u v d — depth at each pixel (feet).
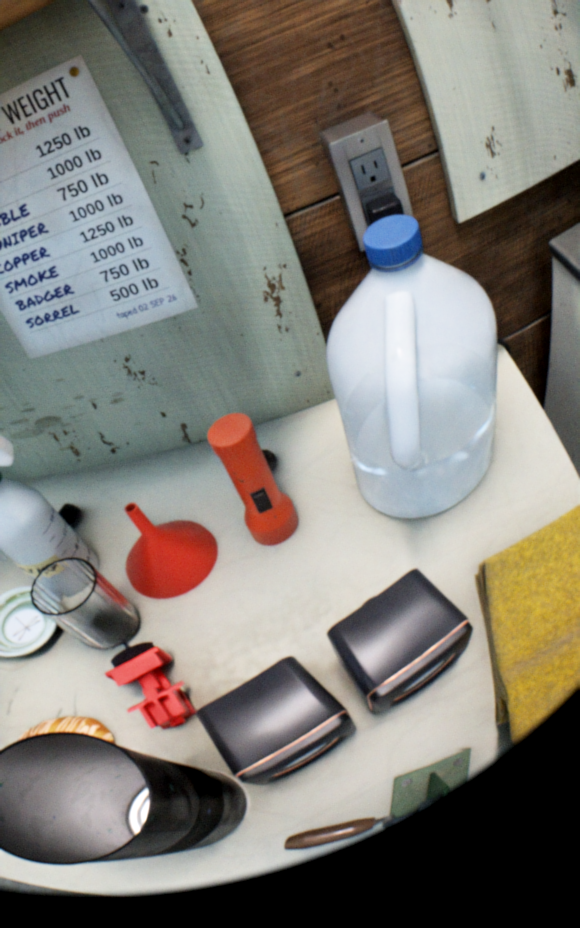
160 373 1.896
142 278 1.759
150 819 0.333
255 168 1.560
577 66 1.180
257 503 1.307
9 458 1.431
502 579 0.703
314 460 1.617
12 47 1.548
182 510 1.713
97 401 1.996
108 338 1.873
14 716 1.067
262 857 0.306
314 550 1.280
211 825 0.407
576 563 0.576
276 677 0.756
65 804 0.534
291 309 1.713
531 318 1.618
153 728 0.906
